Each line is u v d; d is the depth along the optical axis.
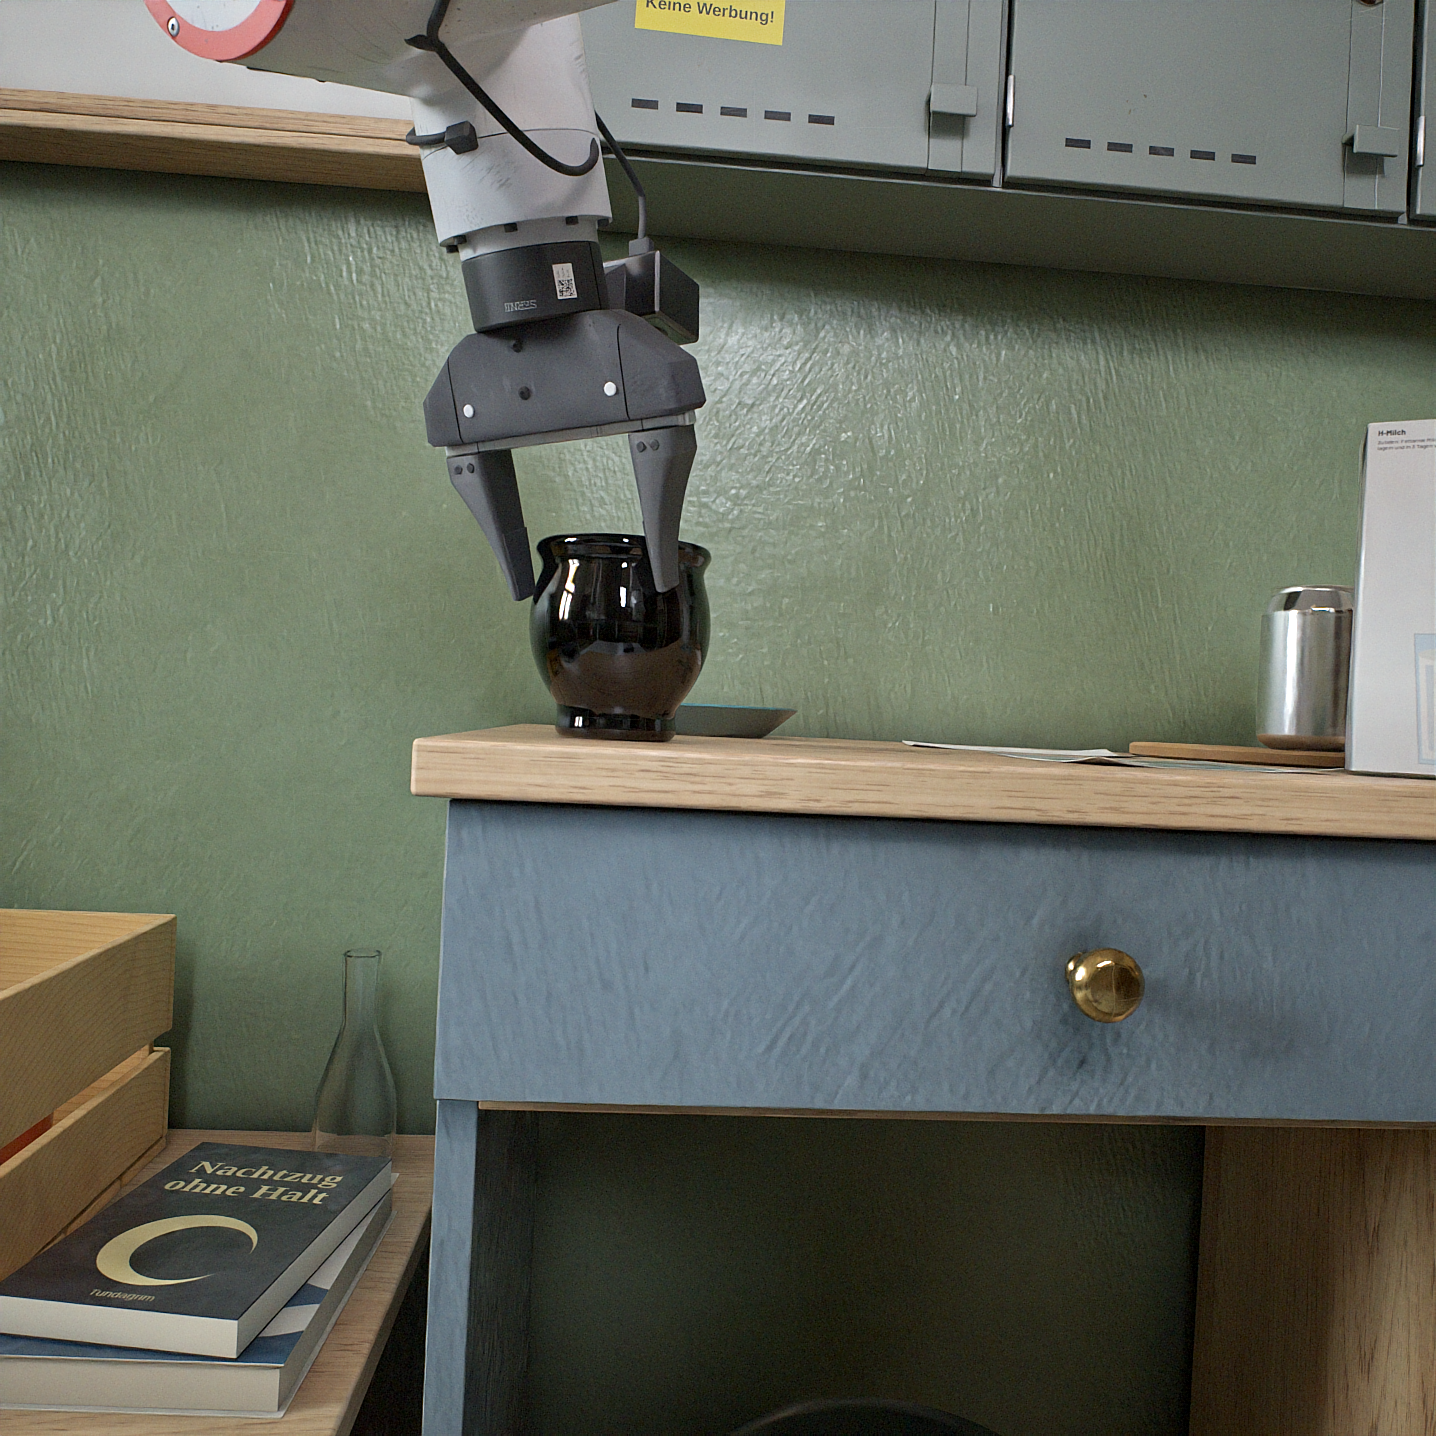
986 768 0.476
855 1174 0.901
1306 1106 0.499
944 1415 0.803
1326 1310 0.736
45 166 0.851
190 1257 0.568
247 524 0.863
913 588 0.902
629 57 0.752
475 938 0.472
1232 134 0.784
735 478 0.891
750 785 0.468
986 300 0.905
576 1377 0.885
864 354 0.898
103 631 0.856
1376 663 0.585
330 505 0.868
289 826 0.867
